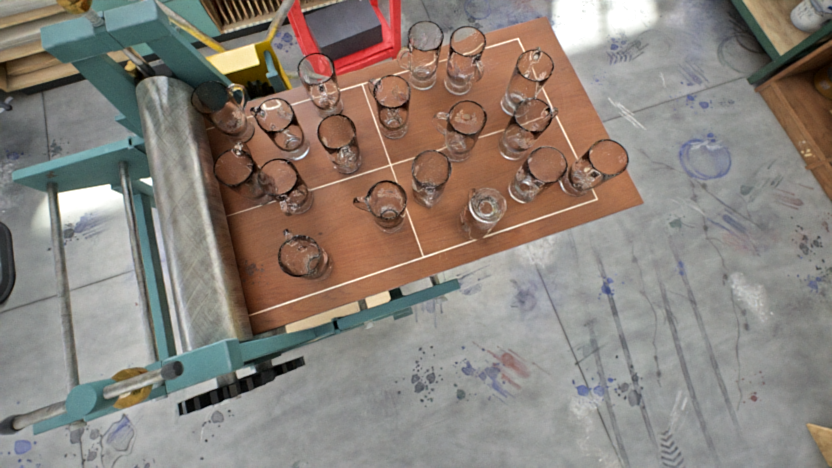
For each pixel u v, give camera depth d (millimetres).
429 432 1426
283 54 1851
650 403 1450
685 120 1757
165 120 654
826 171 1636
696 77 1815
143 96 667
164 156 634
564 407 1447
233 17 1739
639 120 1757
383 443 1416
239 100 822
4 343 1509
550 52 838
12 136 1740
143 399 400
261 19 1772
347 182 761
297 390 1463
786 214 1641
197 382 442
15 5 1410
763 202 1655
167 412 1444
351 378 1474
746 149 1719
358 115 799
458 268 1583
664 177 1685
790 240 1611
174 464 1399
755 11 1687
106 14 574
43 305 1546
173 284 590
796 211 1644
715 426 1429
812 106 1672
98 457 1406
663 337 1511
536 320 1529
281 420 1437
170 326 971
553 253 1598
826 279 1569
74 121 1760
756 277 1572
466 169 768
